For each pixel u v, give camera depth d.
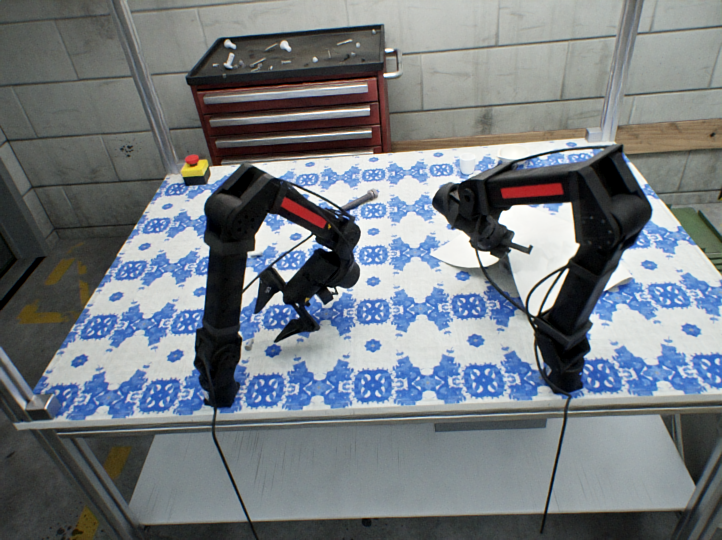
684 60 2.267
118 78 2.406
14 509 1.720
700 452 1.457
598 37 2.227
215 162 2.081
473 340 1.106
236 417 1.026
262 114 1.922
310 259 1.073
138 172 2.687
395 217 1.491
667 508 1.301
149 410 1.042
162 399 1.060
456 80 2.350
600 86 2.344
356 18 2.213
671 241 1.299
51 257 2.831
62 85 2.433
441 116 2.451
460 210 0.976
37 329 2.391
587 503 1.325
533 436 1.481
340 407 1.005
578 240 0.777
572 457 1.423
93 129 2.556
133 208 2.817
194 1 2.199
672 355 1.030
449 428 1.507
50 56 2.358
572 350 0.974
